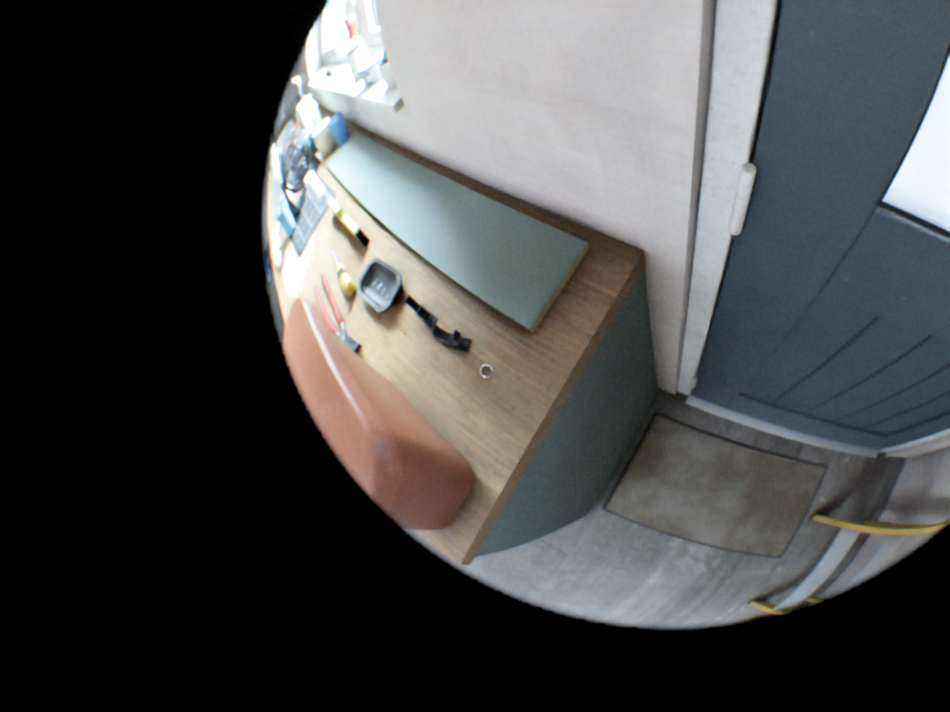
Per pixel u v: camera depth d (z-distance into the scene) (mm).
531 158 476
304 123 752
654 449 1095
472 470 316
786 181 353
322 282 449
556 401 396
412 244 499
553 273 479
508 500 328
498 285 464
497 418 367
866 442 975
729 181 385
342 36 765
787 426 1098
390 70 510
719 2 243
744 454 1079
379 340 406
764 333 615
